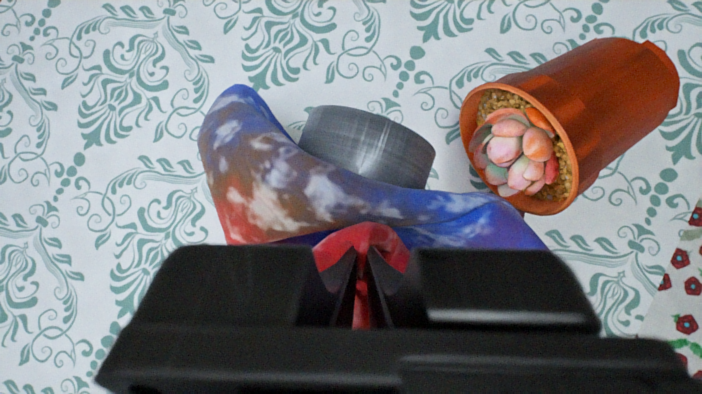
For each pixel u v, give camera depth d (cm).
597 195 23.2
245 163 16.3
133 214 25.5
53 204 26.0
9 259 25.8
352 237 14.6
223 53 26.4
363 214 15.2
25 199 26.2
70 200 26.0
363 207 14.9
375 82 25.0
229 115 18.4
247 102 20.3
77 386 24.1
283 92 25.5
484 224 15.8
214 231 24.8
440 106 24.6
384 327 7.2
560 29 24.6
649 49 17.1
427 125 24.6
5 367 24.9
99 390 24.0
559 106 15.5
